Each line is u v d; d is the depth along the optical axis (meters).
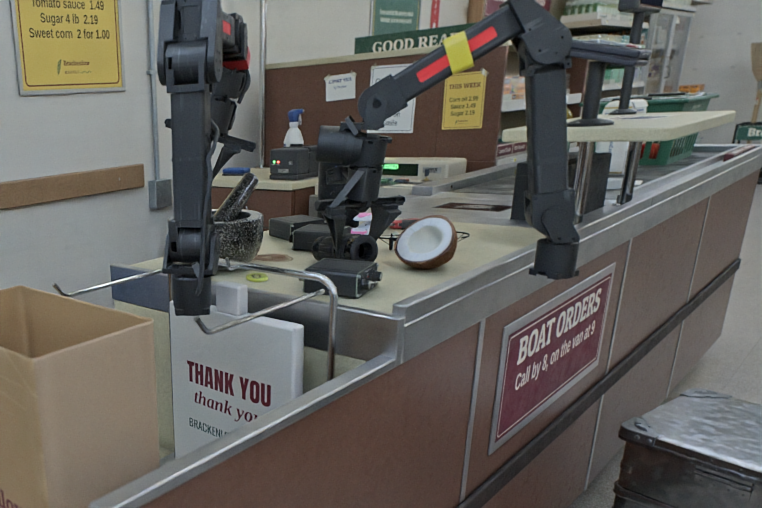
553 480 1.692
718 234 2.446
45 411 0.790
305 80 3.100
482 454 1.322
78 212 2.869
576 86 3.082
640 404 2.177
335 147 1.191
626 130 1.337
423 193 2.166
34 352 1.118
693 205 2.082
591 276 1.540
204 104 1.007
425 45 3.381
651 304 1.990
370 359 1.023
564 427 1.615
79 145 2.802
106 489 0.884
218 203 2.994
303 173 2.769
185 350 1.231
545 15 1.034
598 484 2.127
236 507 0.809
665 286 2.061
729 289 2.862
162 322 1.350
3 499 0.914
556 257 1.148
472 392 1.218
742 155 2.422
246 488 0.814
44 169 2.716
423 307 1.014
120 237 3.050
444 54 1.102
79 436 0.834
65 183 2.759
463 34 1.085
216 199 2.997
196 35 1.011
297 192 2.723
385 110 1.143
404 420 1.061
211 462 0.752
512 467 1.421
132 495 0.684
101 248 2.991
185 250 1.072
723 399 1.846
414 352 1.026
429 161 2.552
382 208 1.253
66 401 0.809
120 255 3.072
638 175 2.289
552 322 1.423
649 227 1.777
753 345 3.114
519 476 1.504
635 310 1.879
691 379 2.811
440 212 1.843
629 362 1.909
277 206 2.769
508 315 1.259
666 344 2.249
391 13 4.071
